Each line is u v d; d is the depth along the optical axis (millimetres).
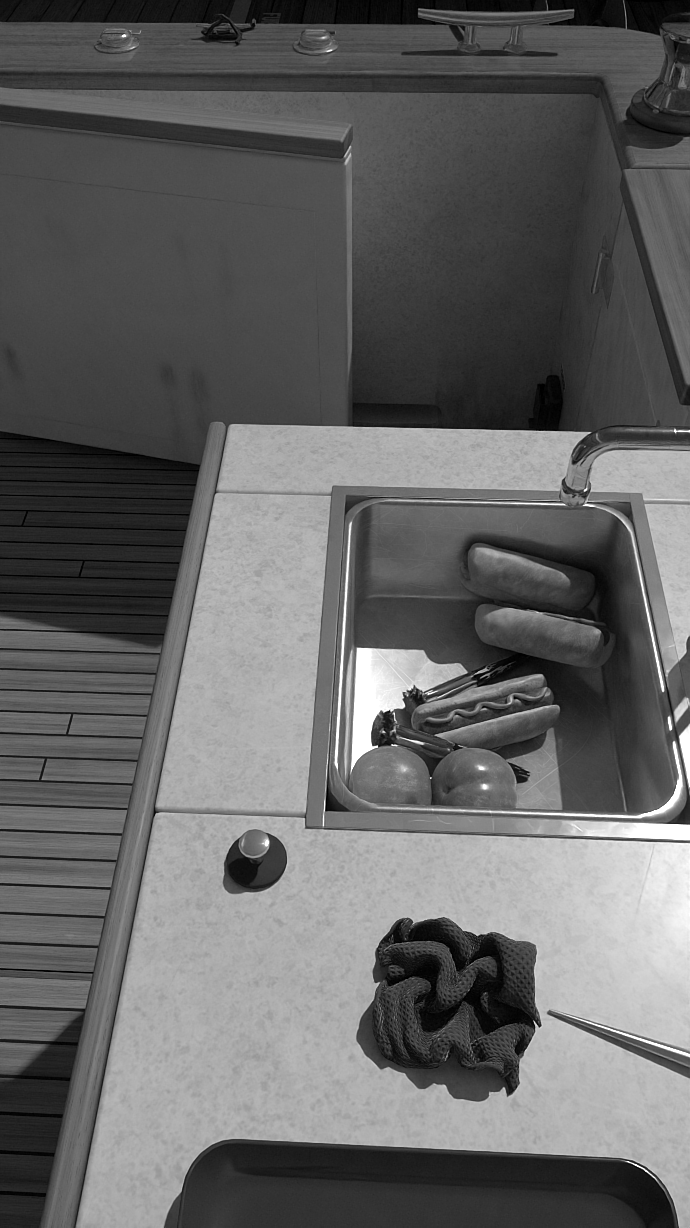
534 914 759
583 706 1062
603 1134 659
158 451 2417
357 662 1103
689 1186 639
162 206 1920
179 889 775
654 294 1429
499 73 1910
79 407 2372
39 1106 1511
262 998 720
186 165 1848
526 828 803
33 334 2241
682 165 1658
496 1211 628
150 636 2110
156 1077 685
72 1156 651
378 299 2279
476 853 792
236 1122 666
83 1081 680
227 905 766
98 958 738
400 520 1072
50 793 1865
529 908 762
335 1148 629
